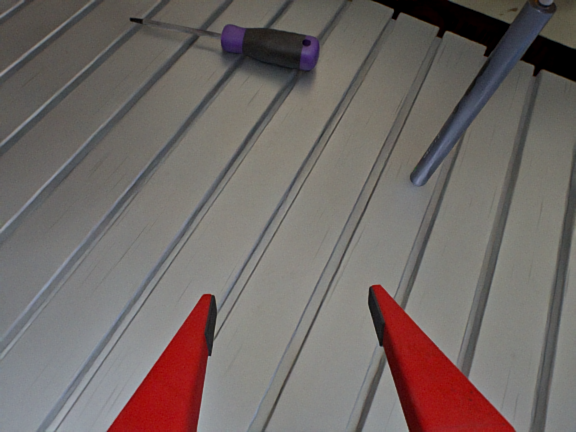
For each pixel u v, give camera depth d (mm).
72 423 261
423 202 369
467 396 119
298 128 395
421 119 417
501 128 423
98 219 329
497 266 346
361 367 296
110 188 343
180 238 339
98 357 292
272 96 411
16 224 327
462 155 400
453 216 365
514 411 292
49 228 321
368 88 430
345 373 292
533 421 302
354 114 411
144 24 432
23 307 291
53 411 264
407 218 359
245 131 386
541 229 369
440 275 337
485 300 331
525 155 409
